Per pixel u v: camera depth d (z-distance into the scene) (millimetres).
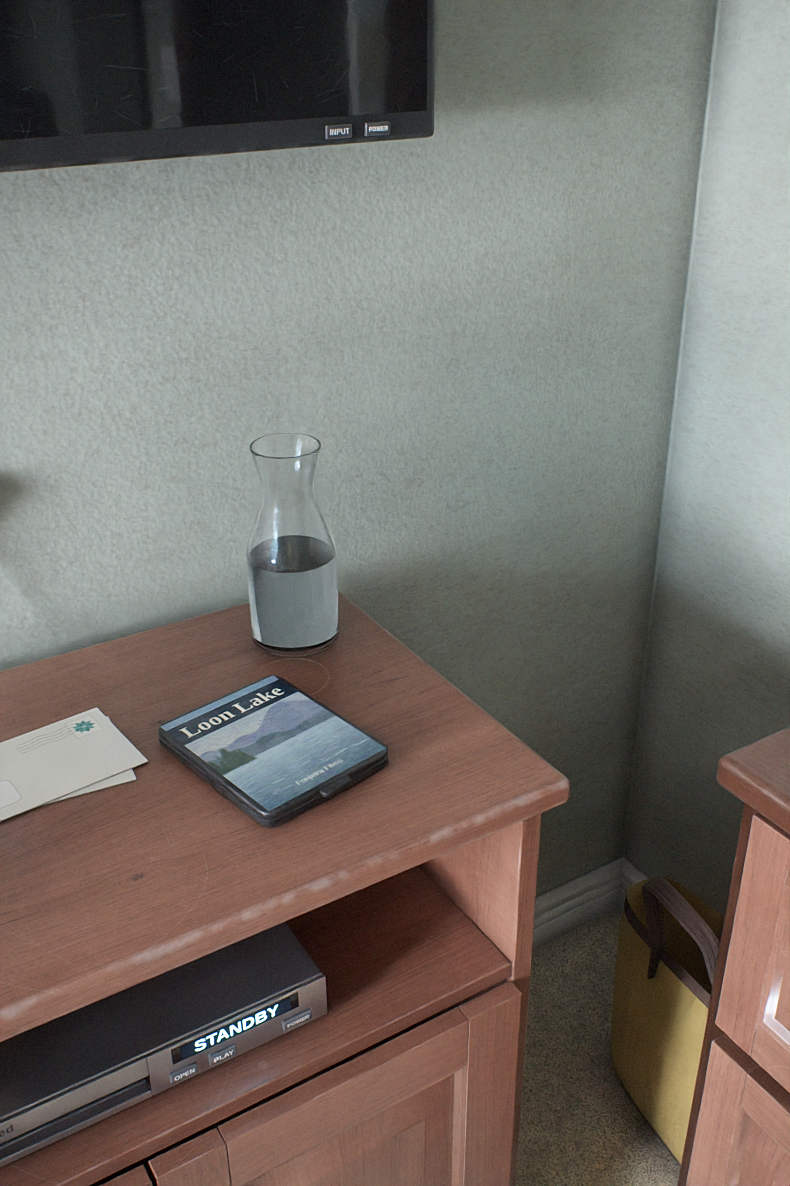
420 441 1330
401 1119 1046
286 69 965
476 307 1296
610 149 1305
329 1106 975
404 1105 1044
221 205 1092
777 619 1465
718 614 1556
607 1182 1479
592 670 1659
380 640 1174
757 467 1430
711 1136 1014
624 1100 1588
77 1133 909
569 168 1286
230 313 1142
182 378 1143
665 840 1784
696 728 1654
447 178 1209
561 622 1583
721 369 1440
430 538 1397
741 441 1442
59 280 1041
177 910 833
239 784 938
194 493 1202
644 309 1431
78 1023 941
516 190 1261
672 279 1436
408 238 1214
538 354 1370
